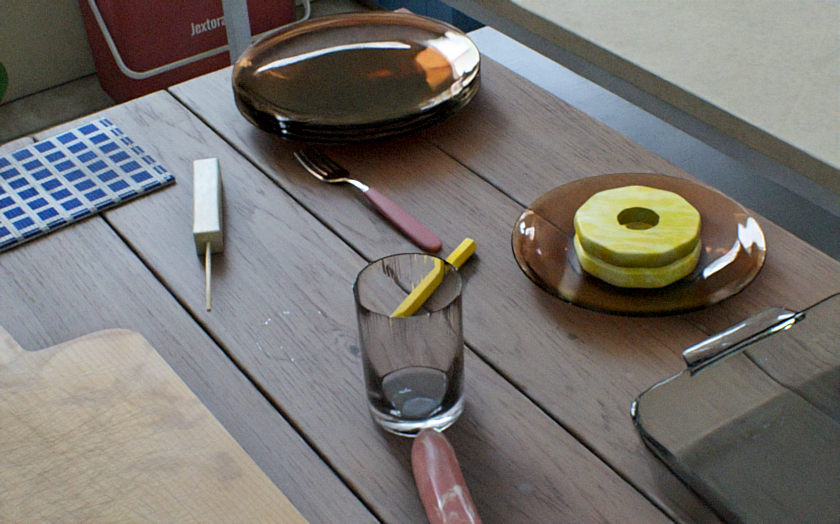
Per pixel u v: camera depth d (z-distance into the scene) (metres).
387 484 0.825
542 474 0.823
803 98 1.269
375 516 0.811
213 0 2.734
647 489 0.807
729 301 0.954
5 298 1.014
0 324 0.986
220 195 1.090
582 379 0.894
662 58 1.353
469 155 1.144
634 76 1.358
